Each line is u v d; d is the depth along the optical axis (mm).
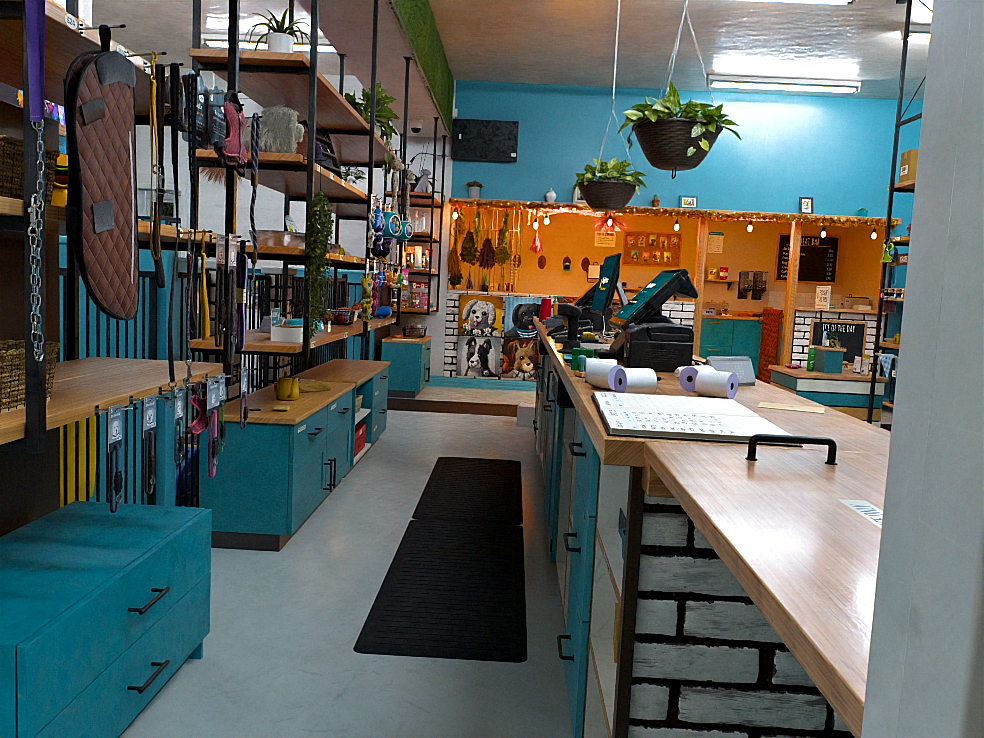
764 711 1443
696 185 9116
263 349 3302
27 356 1461
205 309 2122
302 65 3260
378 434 5791
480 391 9123
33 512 2410
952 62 231
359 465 5251
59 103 2290
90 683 1815
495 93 9073
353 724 2209
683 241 11902
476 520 4140
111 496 1744
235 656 2566
